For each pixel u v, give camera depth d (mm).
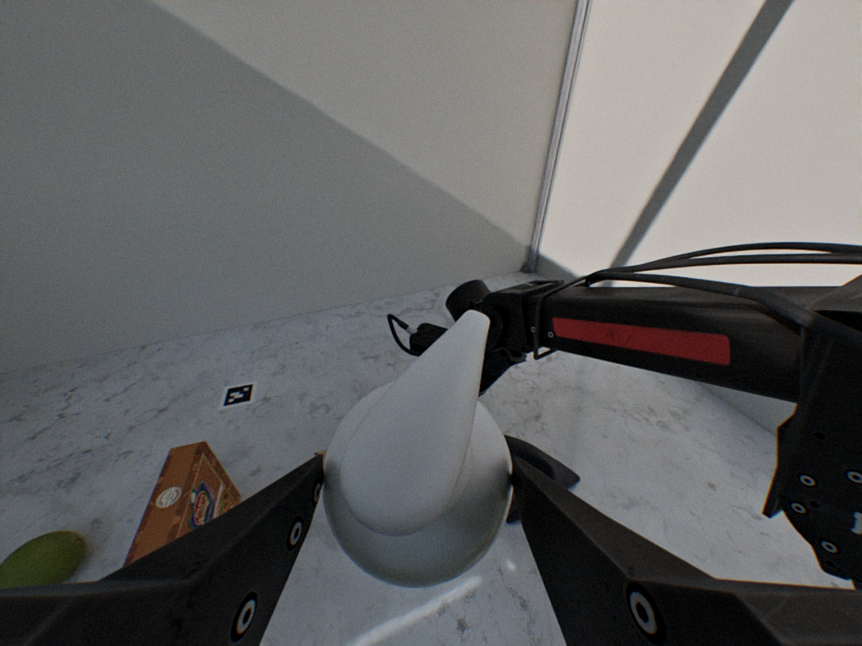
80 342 675
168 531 307
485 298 352
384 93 646
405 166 736
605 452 522
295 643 338
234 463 500
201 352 709
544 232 965
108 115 519
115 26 475
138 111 530
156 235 627
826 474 138
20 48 453
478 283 425
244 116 583
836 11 402
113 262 624
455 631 347
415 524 59
